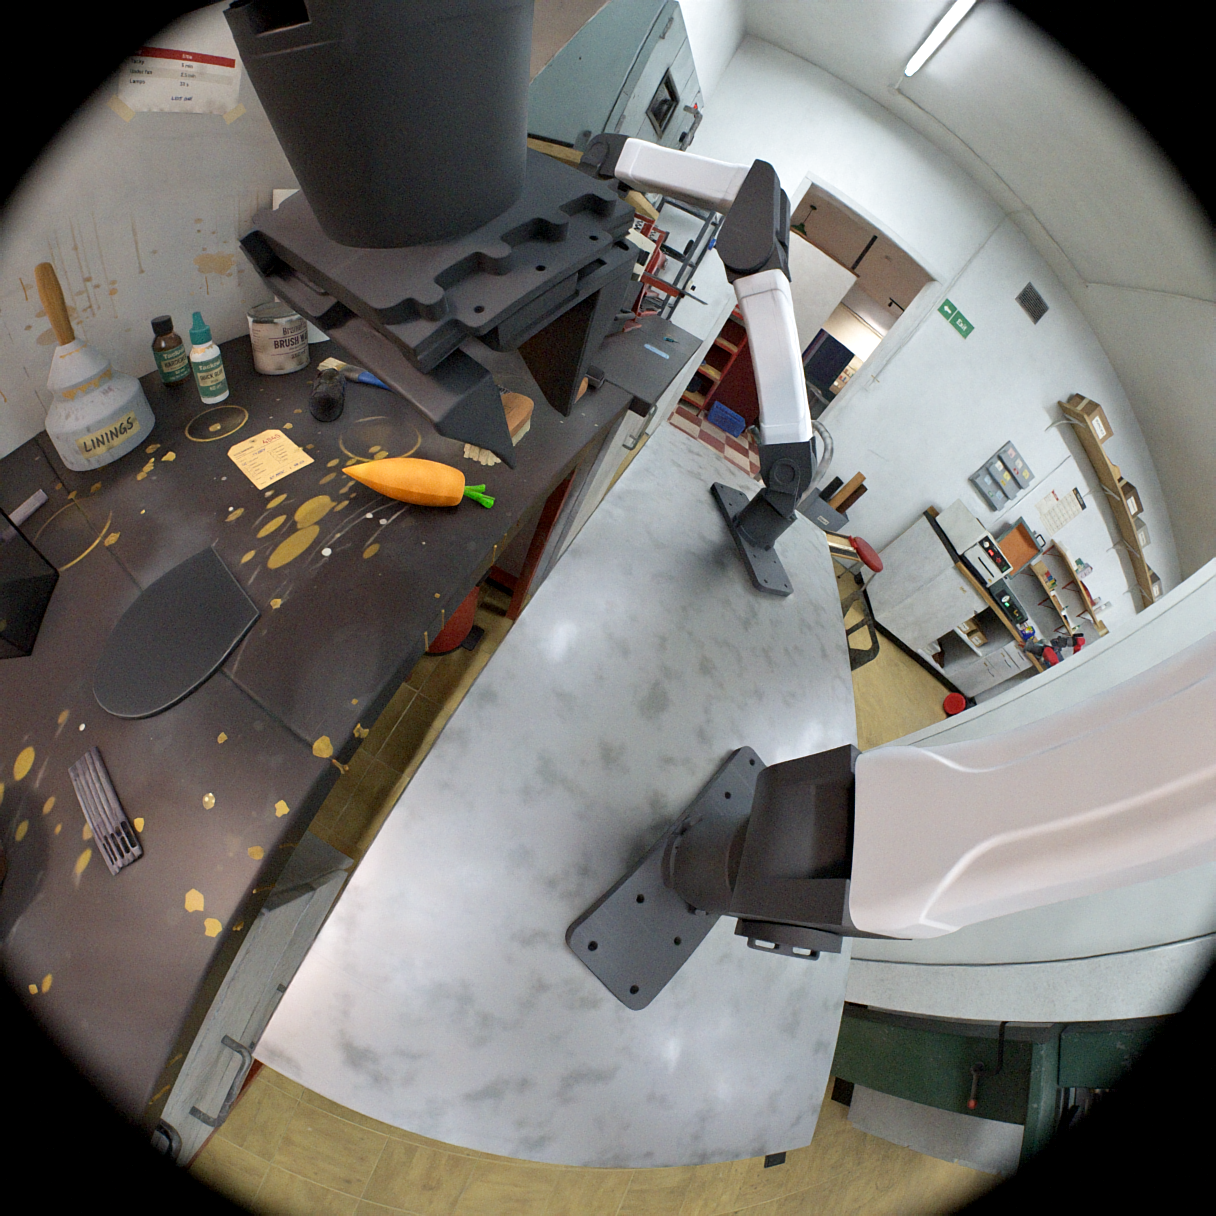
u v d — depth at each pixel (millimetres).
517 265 66
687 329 2060
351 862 539
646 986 141
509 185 54
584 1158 67
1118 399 966
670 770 242
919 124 653
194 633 160
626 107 313
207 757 134
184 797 116
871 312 4235
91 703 102
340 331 74
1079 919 191
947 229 1019
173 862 94
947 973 319
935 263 1187
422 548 284
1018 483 1732
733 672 322
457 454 368
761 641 364
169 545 179
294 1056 62
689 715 276
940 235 1063
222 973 83
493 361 542
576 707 244
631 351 901
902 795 85
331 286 57
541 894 165
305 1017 78
